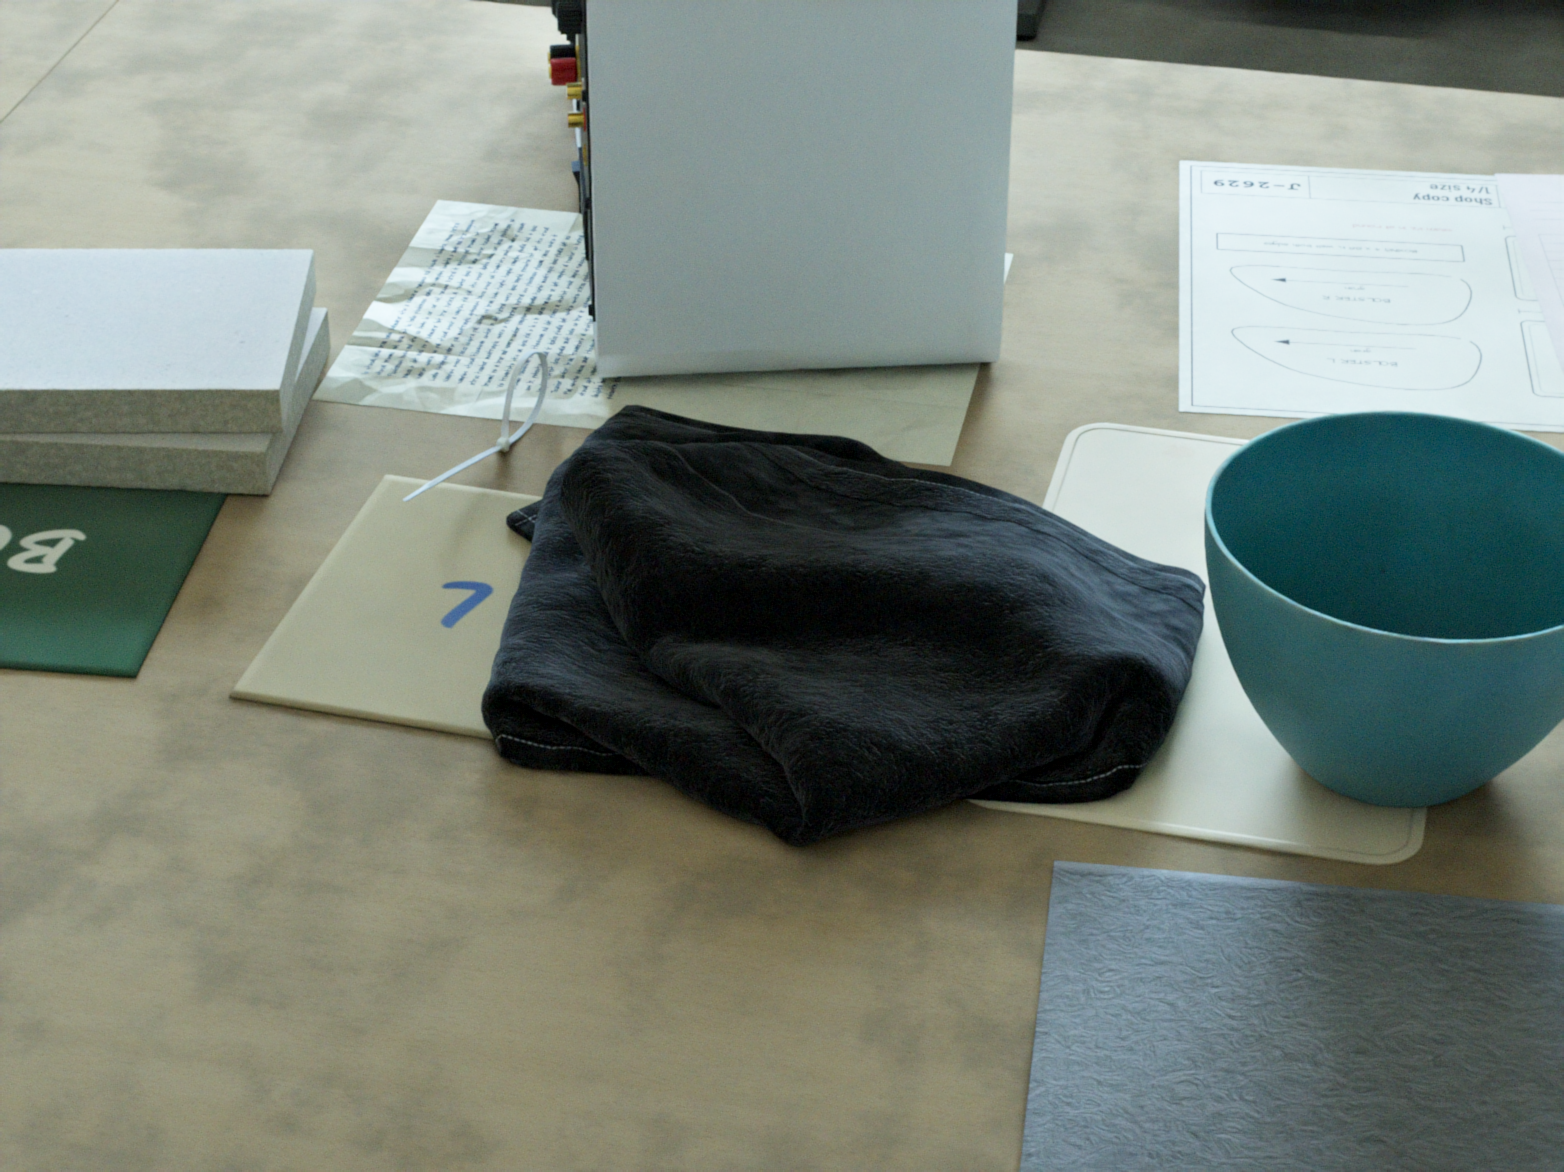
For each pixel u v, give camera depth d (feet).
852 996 4.287
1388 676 4.323
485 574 5.131
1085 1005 4.249
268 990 4.291
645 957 4.352
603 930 4.399
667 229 5.445
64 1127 4.069
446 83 6.686
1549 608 4.723
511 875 4.498
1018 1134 4.068
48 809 4.618
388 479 5.366
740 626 4.834
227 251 5.700
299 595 5.083
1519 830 4.596
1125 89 6.680
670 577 4.840
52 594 5.076
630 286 5.497
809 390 5.630
